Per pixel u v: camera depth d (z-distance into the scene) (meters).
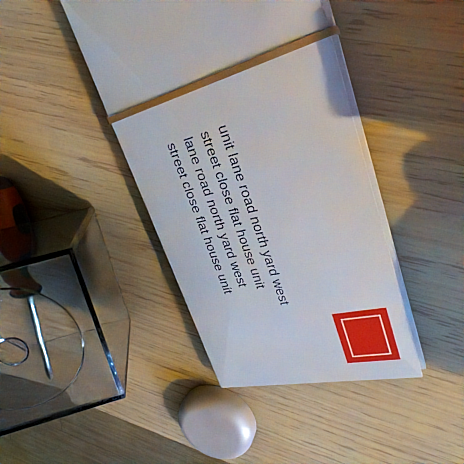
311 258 0.204
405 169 0.188
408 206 0.194
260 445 0.280
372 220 0.188
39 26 0.222
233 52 0.181
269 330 0.227
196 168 0.207
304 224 0.199
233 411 0.261
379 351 0.210
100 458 1.620
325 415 0.253
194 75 0.191
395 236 0.200
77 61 0.223
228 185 0.205
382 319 0.203
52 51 0.225
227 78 0.186
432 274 0.201
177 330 0.267
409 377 0.210
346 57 0.180
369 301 0.202
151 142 0.210
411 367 0.207
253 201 0.203
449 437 0.230
